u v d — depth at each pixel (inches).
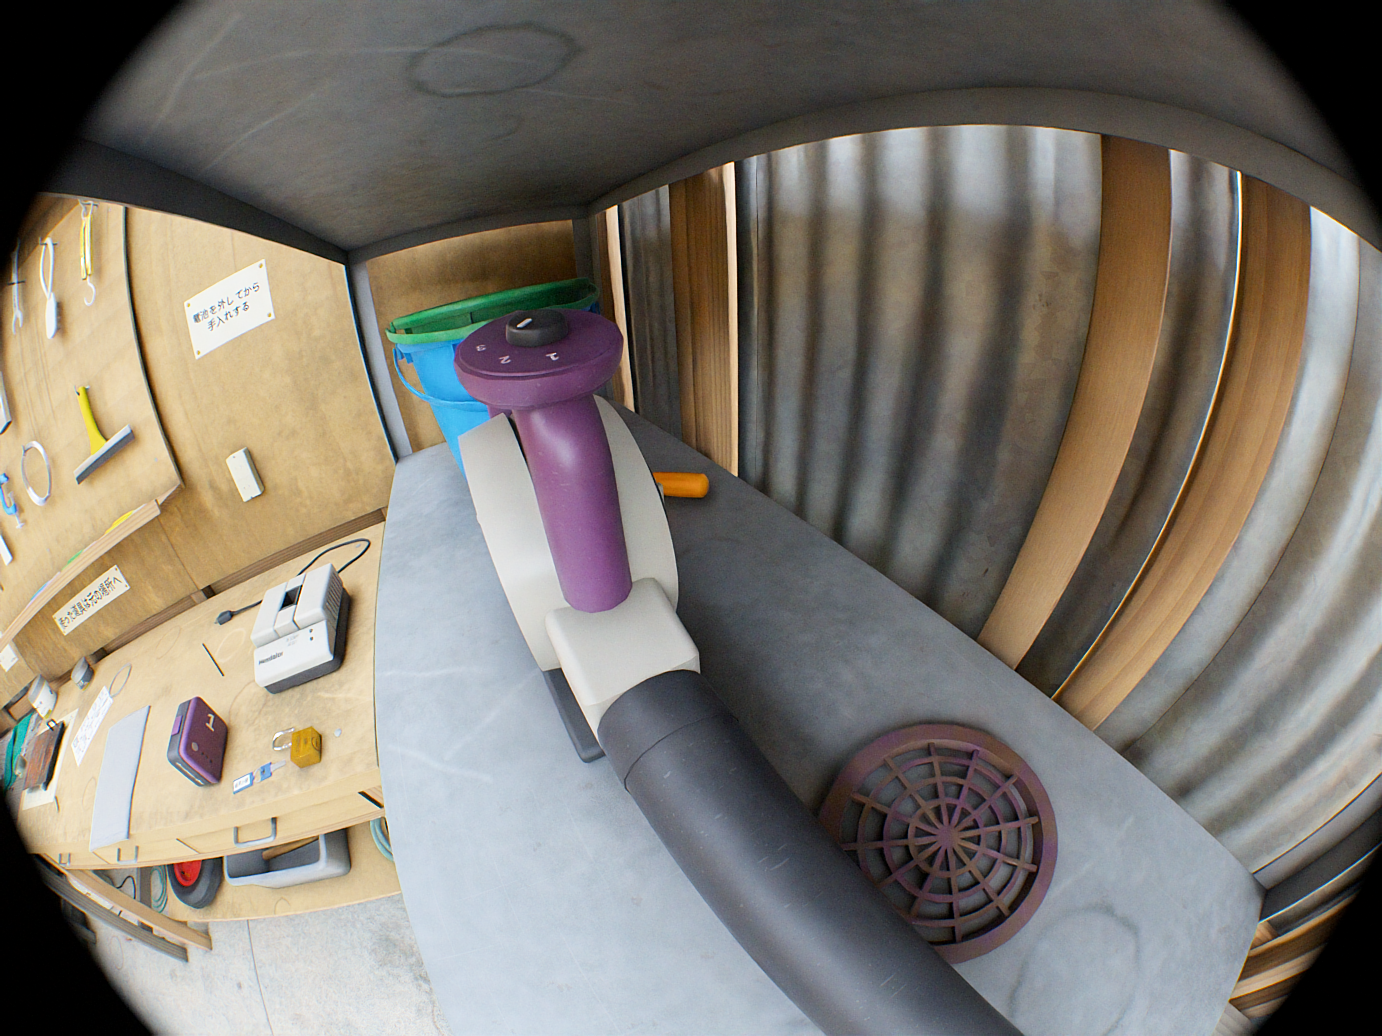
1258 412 3.33
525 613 7.68
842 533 21.12
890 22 3.40
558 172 14.89
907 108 6.70
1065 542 8.98
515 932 5.66
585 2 3.13
